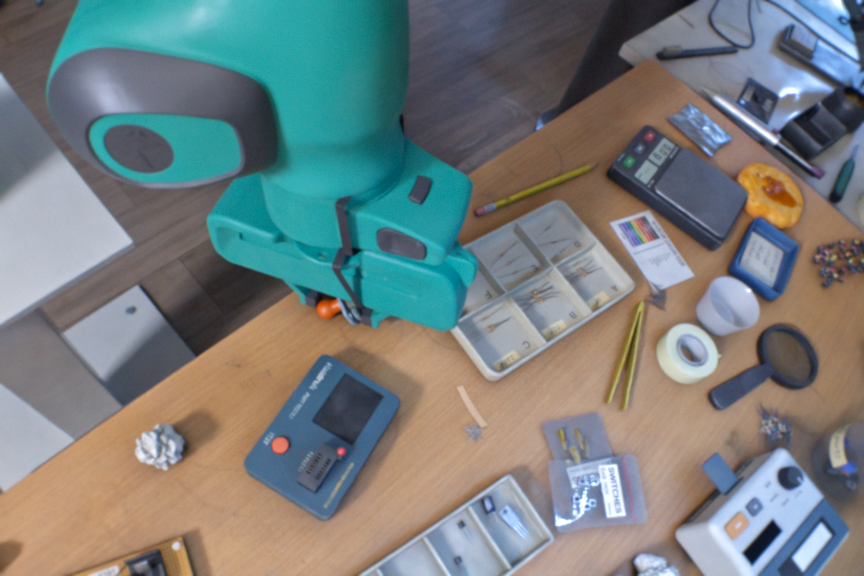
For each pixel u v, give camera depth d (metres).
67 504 0.399
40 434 1.088
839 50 0.961
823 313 0.623
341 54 0.250
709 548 0.431
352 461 0.434
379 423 0.452
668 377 0.545
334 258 0.398
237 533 0.414
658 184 0.632
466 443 0.479
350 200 0.328
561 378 0.524
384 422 0.453
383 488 0.450
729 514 0.428
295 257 0.431
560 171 0.648
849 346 0.607
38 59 1.560
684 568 0.459
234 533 0.414
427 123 1.698
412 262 0.395
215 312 1.298
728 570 0.423
